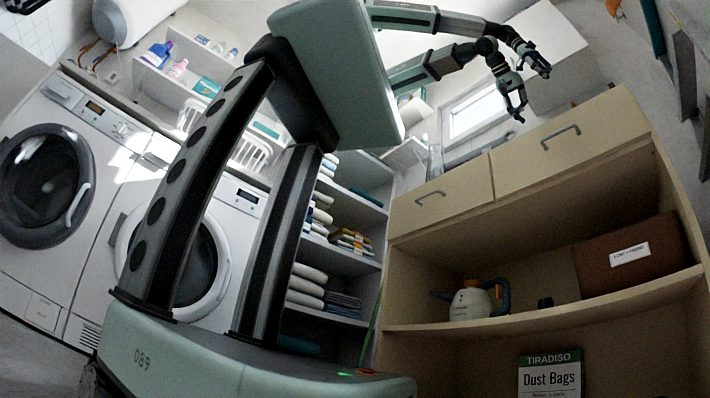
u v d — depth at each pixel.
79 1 0.656
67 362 0.281
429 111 2.014
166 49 1.185
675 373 0.418
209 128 0.503
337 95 0.860
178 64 1.261
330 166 1.633
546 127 0.676
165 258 0.364
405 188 1.859
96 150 0.591
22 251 0.307
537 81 1.098
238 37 1.865
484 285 0.834
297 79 0.752
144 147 0.760
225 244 0.862
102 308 0.482
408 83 0.946
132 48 1.154
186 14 1.524
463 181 0.833
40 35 0.498
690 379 0.374
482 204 0.740
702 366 0.289
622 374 0.541
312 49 0.717
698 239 0.307
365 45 0.706
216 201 0.924
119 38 0.932
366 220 1.857
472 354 0.970
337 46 0.709
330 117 0.944
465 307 0.777
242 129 0.583
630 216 0.702
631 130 0.478
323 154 0.978
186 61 1.317
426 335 0.860
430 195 0.921
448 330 0.691
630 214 0.693
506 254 0.987
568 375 0.590
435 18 0.811
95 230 0.538
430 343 0.946
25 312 0.266
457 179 0.857
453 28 0.851
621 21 1.018
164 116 1.289
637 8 0.748
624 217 0.710
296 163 0.890
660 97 0.771
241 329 0.597
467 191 0.803
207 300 0.740
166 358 0.202
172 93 1.222
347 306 1.404
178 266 0.390
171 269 0.373
